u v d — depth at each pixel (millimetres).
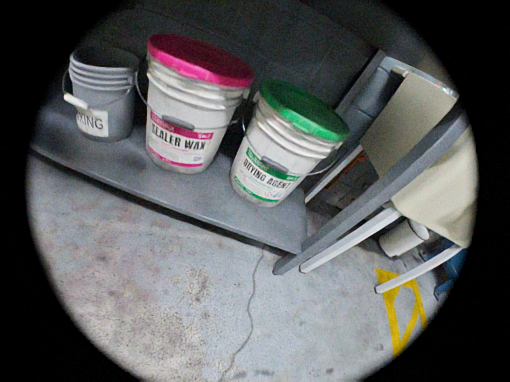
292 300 787
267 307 729
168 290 634
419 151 387
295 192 903
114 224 700
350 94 812
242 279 767
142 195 589
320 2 497
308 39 757
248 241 897
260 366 579
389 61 756
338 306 848
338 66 809
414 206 522
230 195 726
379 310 916
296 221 777
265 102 547
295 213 806
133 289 590
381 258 1203
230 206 691
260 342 633
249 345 614
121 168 609
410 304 1026
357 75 780
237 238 884
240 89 546
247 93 592
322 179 1052
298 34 750
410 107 614
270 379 558
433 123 506
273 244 673
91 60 568
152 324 548
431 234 1453
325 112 624
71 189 706
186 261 726
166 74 461
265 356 606
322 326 755
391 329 859
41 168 691
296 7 688
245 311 688
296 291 822
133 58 606
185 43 553
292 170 610
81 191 721
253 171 650
